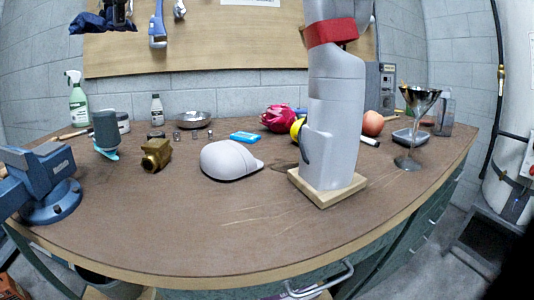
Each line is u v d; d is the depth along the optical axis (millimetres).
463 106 666
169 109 774
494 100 350
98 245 123
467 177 515
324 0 201
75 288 270
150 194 255
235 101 814
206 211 228
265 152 435
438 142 307
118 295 271
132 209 210
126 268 107
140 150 435
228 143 361
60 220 131
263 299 379
